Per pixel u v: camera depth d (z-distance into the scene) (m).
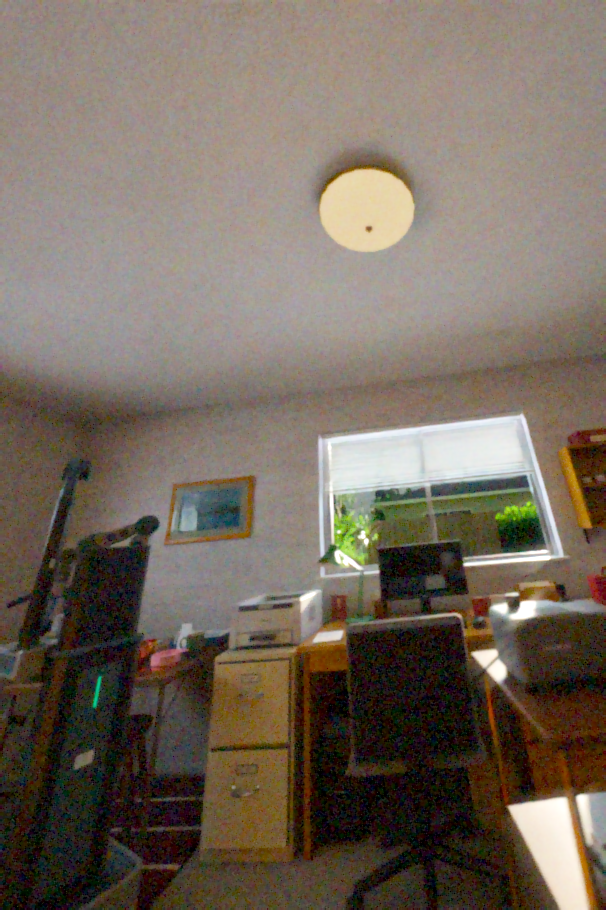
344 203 1.221
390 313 1.980
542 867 0.609
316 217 1.362
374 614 2.186
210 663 2.193
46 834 0.998
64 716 1.096
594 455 2.369
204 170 1.161
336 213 1.255
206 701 2.116
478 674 1.998
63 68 0.895
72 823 1.042
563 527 2.245
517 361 2.688
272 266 1.578
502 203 1.375
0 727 1.860
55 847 1.003
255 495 2.586
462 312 2.031
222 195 1.246
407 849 1.380
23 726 2.185
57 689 1.106
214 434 2.831
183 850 1.464
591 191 1.359
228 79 0.944
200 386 2.623
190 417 2.923
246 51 0.894
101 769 1.122
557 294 1.949
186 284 1.636
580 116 1.105
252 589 2.333
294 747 1.522
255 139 1.087
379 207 1.233
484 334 2.278
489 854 1.327
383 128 1.089
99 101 0.964
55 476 2.728
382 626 1.314
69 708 1.109
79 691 1.137
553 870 0.602
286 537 2.439
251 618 1.825
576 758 1.379
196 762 2.002
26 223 1.282
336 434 2.713
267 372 2.508
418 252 1.574
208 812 1.448
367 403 2.769
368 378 2.742
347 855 1.378
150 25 0.836
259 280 1.652
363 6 0.837
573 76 1.005
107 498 2.727
